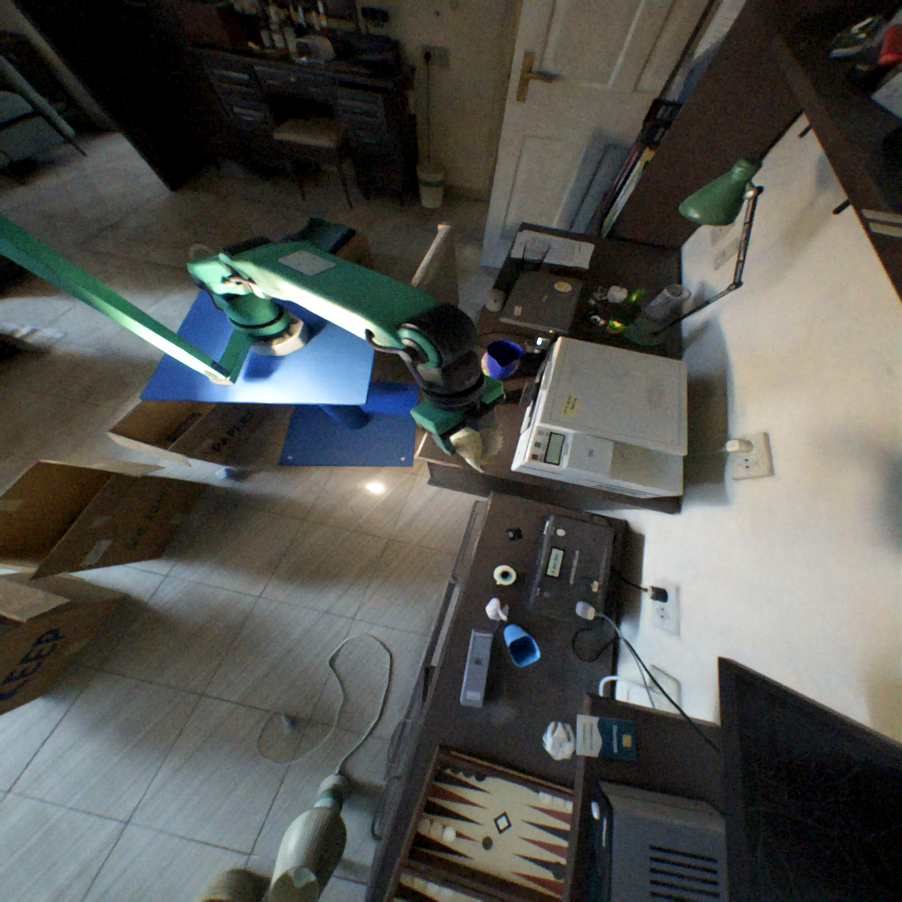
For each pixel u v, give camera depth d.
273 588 1.180
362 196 2.466
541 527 0.807
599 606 0.685
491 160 2.272
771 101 0.777
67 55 1.625
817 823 0.212
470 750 0.626
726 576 0.544
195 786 0.930
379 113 1.787
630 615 0.736
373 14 1.656
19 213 2.071
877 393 0.431
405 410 1.569
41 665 0.947
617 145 1.408
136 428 1.295
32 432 1.392
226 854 0.874
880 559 0.369
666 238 1.160
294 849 0.736
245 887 0.824
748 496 0.559
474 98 1.966
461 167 2.369
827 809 0.210
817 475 0.465
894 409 0.407
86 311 1.730
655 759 0.404
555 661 0.705
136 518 1.059
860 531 0.396
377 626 1.149
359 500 1.357
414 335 0.220
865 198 0.334
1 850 0.849
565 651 0.716
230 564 1.207
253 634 1.111
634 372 0.678
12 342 1.527
